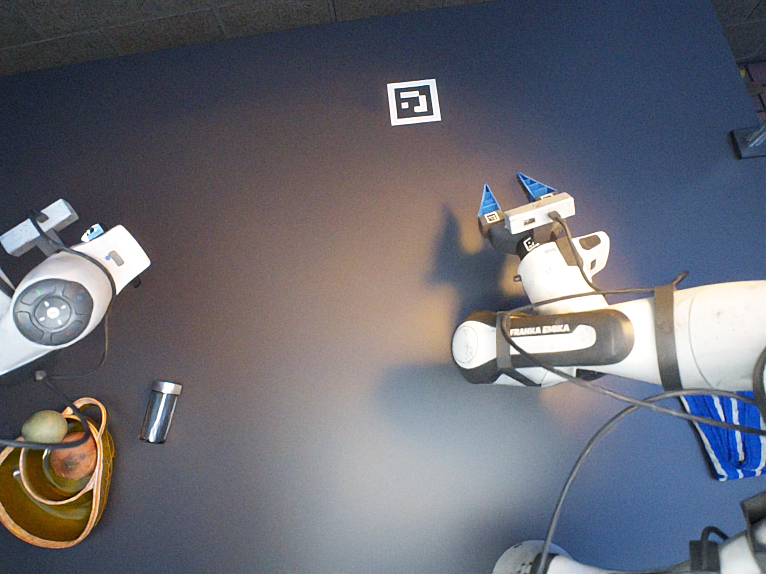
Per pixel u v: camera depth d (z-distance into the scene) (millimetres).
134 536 847
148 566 833
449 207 988
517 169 1004
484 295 936
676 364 527
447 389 892
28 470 847
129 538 847
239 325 942
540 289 713
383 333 925
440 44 1096
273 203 1008
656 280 929
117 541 846
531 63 1072
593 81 1053
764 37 1826
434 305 935
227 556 832
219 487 864
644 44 1074
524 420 872
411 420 880
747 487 824
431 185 1003
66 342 526
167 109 1083
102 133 1074
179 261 983
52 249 667
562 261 711
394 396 893
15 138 1083
